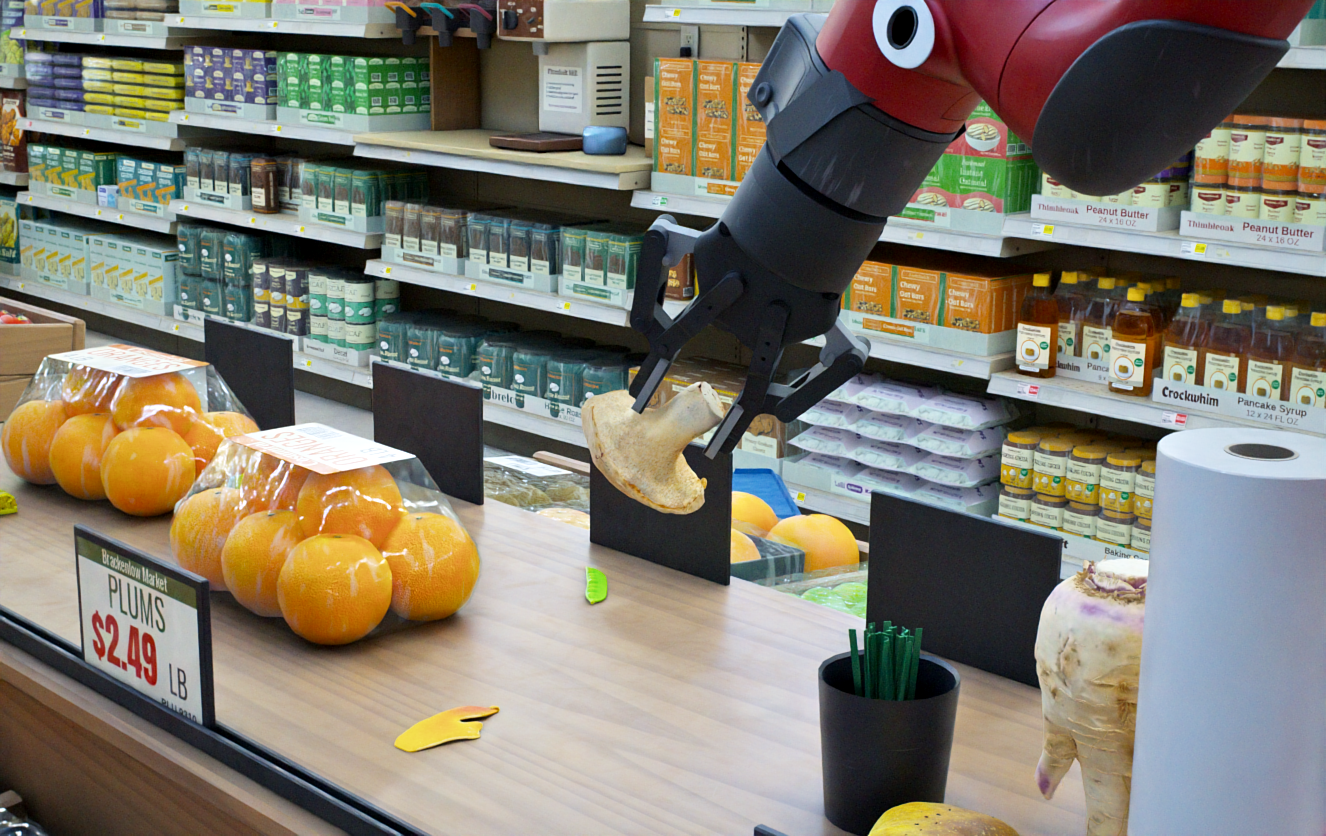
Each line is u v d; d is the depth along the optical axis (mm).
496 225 5484
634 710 1133
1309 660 784
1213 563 781
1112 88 741
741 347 5408
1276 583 773
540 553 1439
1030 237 4109
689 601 1333
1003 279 4282
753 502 1986
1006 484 4229
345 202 6006
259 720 1108
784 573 1804
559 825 977
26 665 1190
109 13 6937
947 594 1219
